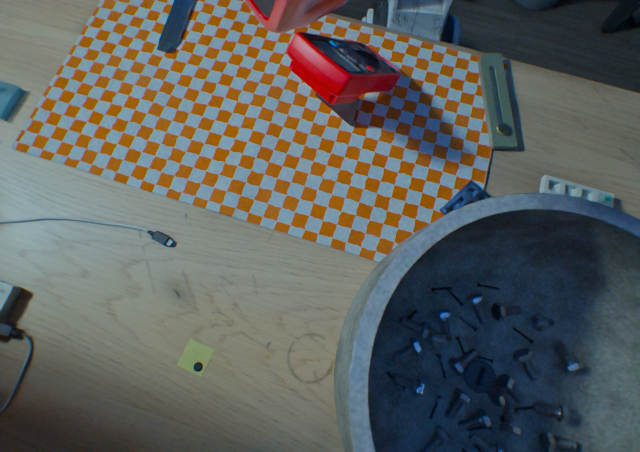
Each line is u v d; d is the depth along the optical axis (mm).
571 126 536
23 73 560
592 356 420
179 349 450
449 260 446
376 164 514
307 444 422
